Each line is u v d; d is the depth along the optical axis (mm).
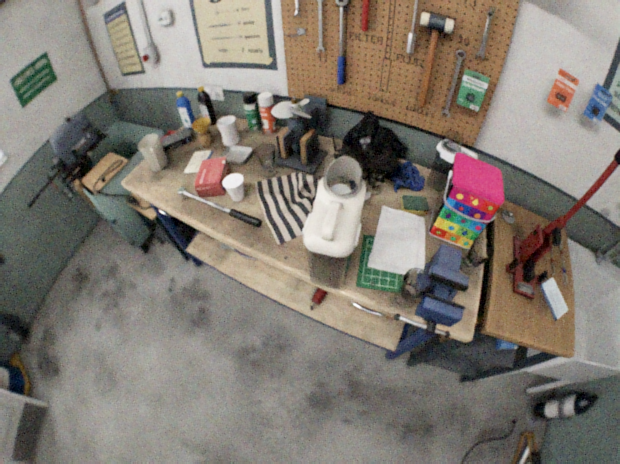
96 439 855
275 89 1069
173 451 955
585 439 467
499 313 630
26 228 1215
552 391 1016
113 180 1315
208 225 856
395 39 673
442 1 500
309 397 1242
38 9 541
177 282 1679
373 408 1186
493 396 1119
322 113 1026
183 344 1408
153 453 915
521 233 803
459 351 876
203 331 1471
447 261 651
